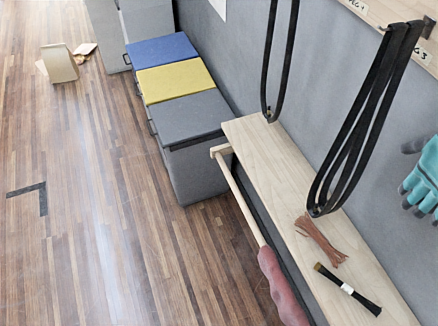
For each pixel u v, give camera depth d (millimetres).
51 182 2060
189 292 1619
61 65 2585
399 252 767
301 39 906
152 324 1530
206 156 1618
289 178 1034
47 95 2598
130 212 1910
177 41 1936
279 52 1046
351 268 850
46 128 2364
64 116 2437
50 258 1744
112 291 1630
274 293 912
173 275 1674
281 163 1072
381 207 789
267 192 1003
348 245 890
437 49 502
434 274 671
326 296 808
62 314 1559
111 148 2226
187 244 1777
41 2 3680
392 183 728
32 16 3471
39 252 1766
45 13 3494
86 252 1763
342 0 678
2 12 3579
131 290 1632
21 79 2749
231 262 1708
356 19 683
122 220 1879
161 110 1567
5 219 1898
